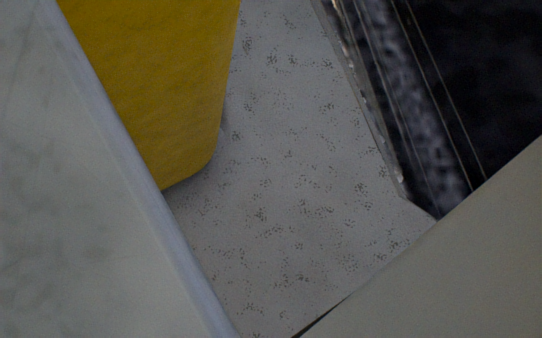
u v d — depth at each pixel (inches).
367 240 40.44
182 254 4.99
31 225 4.99
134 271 4.92
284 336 38.82
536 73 2.14
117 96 29.34
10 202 5.03
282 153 41.76
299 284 39.64
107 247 4.96
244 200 40.90
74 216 5.01
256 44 43.69
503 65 2.13
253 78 43.05
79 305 4.84
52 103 5.25
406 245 40.42
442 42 2.12
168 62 29.05
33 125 5.19
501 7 2.18
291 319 39.08
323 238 40.40
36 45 5.37
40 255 4.93
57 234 4.97
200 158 38.51
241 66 43.25
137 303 4.86
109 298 4.86
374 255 40.21
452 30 2.14
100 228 4.99
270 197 41.00
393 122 2.03
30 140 5.16
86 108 5.24
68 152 5.14
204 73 31.16
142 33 26.57
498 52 2.14
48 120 5.21
